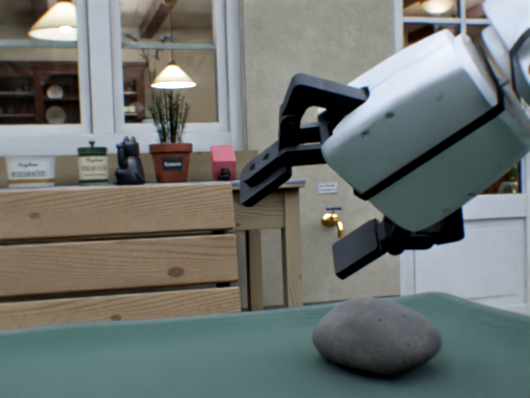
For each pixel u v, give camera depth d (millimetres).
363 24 2986
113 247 1021
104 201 1029
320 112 451
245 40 2852
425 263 3407
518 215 3520
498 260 3515
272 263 2923
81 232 1015
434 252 3417
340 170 437
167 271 1033
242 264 2889
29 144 2713
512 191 5038
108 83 2783
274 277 2928
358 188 447
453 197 450
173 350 619
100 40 2767
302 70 2922
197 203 1060
